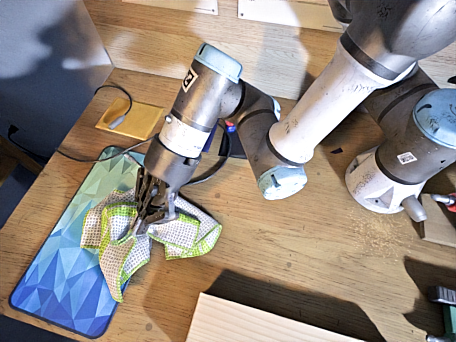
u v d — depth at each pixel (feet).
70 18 1.973
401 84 1.196
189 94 1.034
